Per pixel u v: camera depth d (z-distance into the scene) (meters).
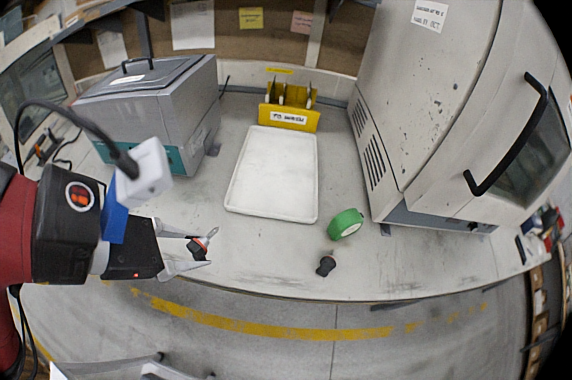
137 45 0.646
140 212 0.409
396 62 0.327
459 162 0.190
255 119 0.642
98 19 0.388
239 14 0.560
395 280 0.354
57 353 0.520
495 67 0.089
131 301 0.985
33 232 0.061
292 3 0.509
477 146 0.162
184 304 1.041
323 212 0.447
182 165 0.431
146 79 0.318
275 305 1.094
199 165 0.505
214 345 0.914
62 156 0.503
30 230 0.061
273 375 0.829
